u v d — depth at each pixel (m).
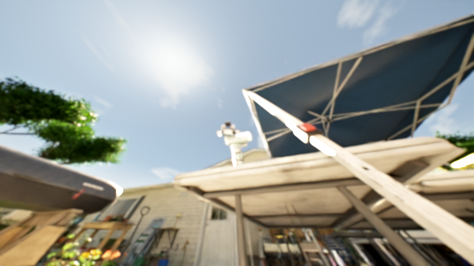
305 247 0.297
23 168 0.795
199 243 2.766
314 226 1.012
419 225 0.896
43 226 0.779
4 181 0.725
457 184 0.298
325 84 1.522
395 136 1.945
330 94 1.762
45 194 0.834
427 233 1.756
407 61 1.301
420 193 0.347
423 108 1.512
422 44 1.169
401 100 1.576
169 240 3.048
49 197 0.845
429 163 0.234
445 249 2.333
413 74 1.354
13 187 0.743
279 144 2.459
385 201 0.442
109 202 1.142
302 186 0.333
